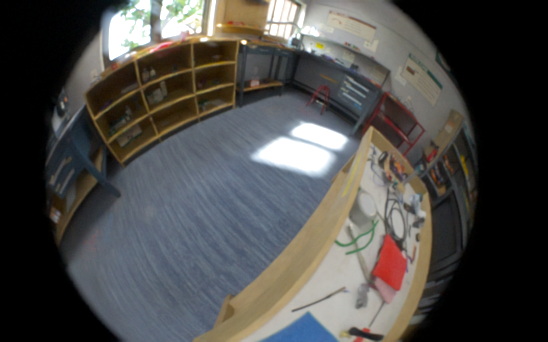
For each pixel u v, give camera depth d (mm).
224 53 1060
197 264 620
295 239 632
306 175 1118
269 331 163
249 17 825
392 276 190
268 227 827
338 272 265
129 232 591
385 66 845
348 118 2049
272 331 163
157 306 363
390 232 344
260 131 1367
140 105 864
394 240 315
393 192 475
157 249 602
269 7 767
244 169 1060
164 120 1179
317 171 1166
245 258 695
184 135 1196
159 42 562
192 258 634
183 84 1105
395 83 978
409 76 672
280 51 1238
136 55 448
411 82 706
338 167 1248
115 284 293
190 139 1172
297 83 2359
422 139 1009
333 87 1898
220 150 1139
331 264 280
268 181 1028
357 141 1668
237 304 409
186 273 571
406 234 333
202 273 595
